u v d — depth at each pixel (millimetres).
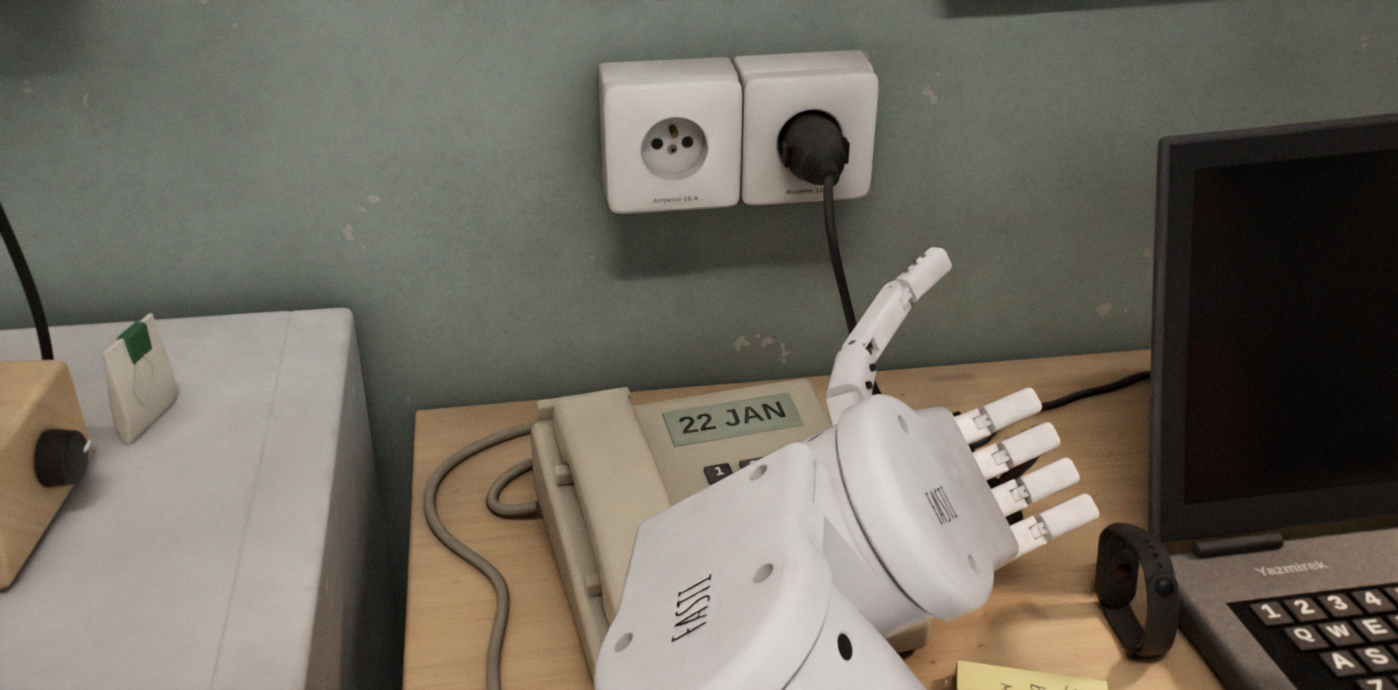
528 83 840
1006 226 949
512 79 837
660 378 967
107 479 724
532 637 749
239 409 779
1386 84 941
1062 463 692
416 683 721
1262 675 701
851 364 618
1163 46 899
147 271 864
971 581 463
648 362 958
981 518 507
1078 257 972
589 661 711
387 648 946
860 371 615
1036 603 777
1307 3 901
